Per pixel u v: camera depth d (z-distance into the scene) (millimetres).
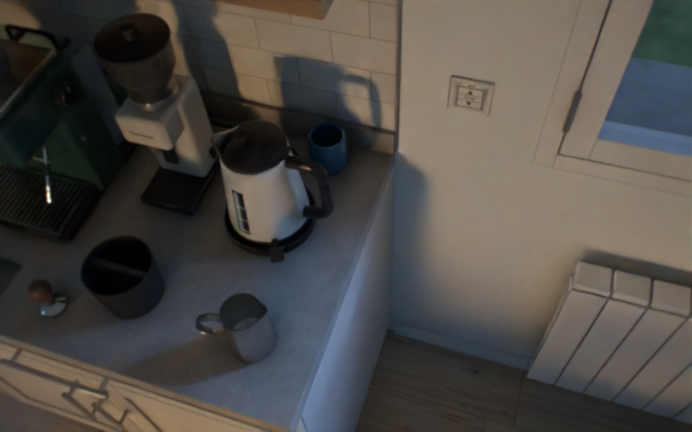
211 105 1379
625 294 1314
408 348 2040
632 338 1437
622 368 1567
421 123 1244
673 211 1219
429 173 1362
